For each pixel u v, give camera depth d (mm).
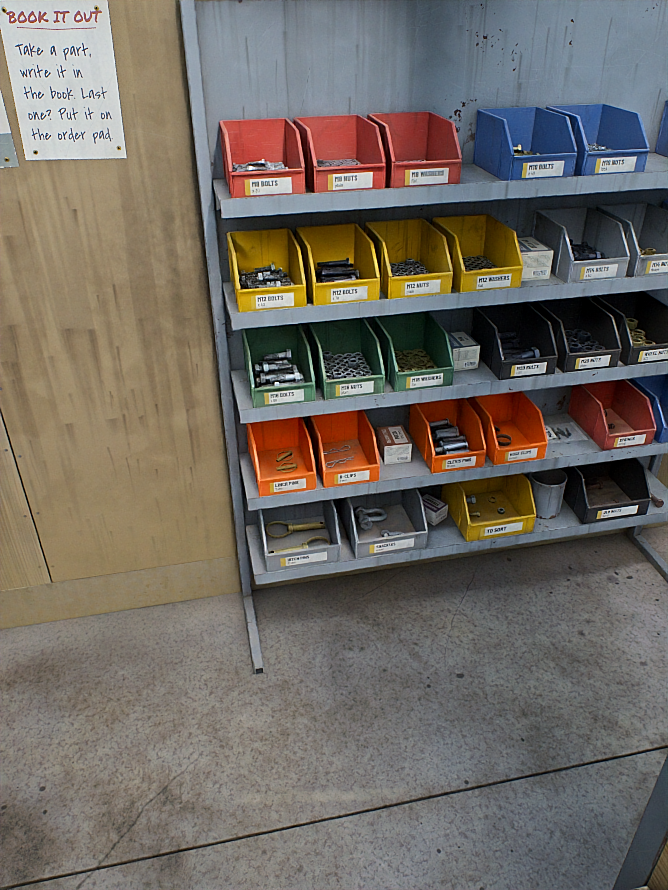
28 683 2050
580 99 1693
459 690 2014
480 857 1631
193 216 1682
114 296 1744
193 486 2086
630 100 1719
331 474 1851
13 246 1635
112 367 1840
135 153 1585
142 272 1727
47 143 1537
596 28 1616
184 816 1719
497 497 2259
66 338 1774
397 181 1483
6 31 1418
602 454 1994
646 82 1704
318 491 1856
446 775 1800
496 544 2096
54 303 1723
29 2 1401
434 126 1602
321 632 2199
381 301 1607
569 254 1672
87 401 1875
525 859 1627
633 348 1833
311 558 1988
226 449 2043
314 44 1516
